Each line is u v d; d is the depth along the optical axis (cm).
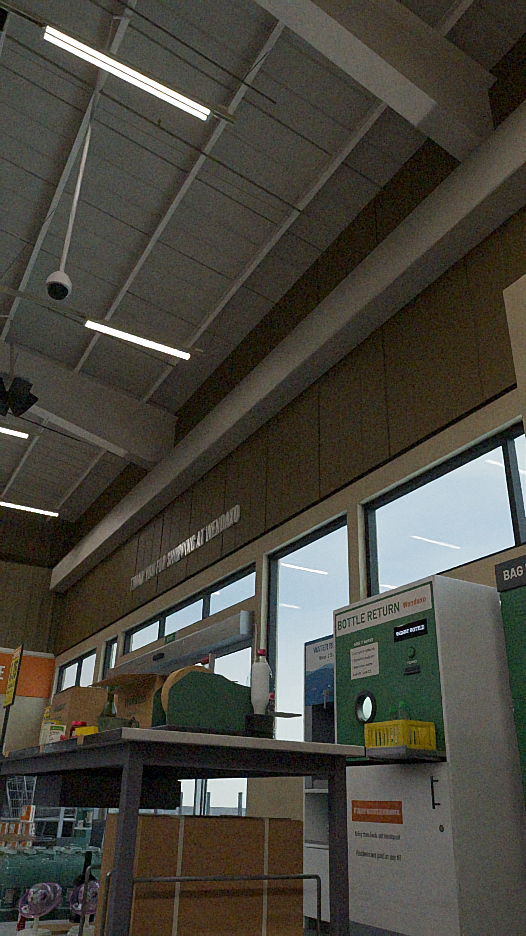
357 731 391.4
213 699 204.0
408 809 340.4
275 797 586.4
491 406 470.8
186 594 863.4
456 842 312.9
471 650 359.9
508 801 335.7
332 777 202.3
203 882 181.8
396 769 354.3
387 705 374.7
